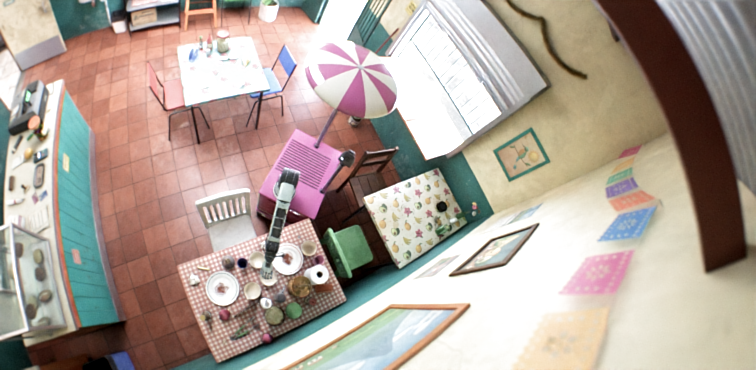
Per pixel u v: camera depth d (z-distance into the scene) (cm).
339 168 186.0
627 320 31.5
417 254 232.5
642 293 34.1
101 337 124.5
